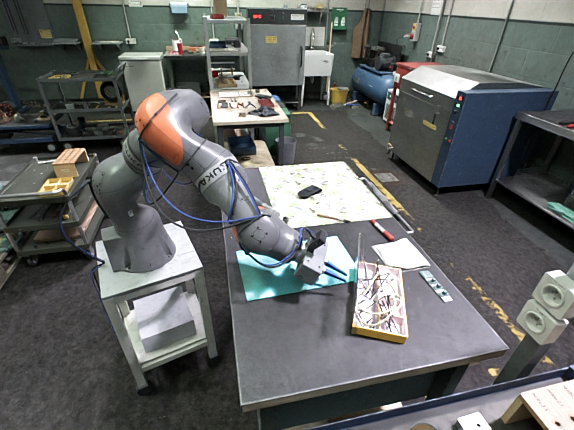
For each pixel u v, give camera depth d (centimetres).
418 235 270.3
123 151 100.8
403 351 83.4
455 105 281.3
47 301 202.6
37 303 201.1
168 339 153.0
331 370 78.6
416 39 499.2
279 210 137.7
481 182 324.1
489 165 314.3
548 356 178.7
